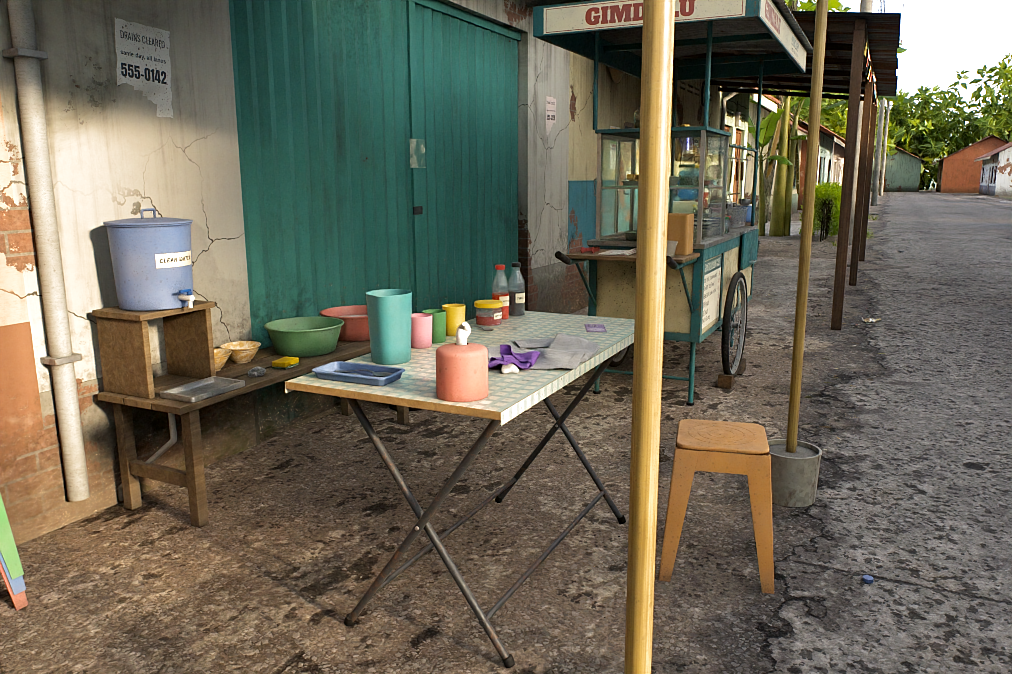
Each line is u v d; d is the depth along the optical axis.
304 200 3.837
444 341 2.360
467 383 1.714
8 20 2.429
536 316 2.799
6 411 2.524
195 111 3.113
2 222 2.467
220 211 3.274
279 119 3.648
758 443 2.304
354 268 4.265
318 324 3.573
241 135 3.449
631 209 4.738
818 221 16.310
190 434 2.656
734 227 5.000
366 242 4.349
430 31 4.722
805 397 4.321
